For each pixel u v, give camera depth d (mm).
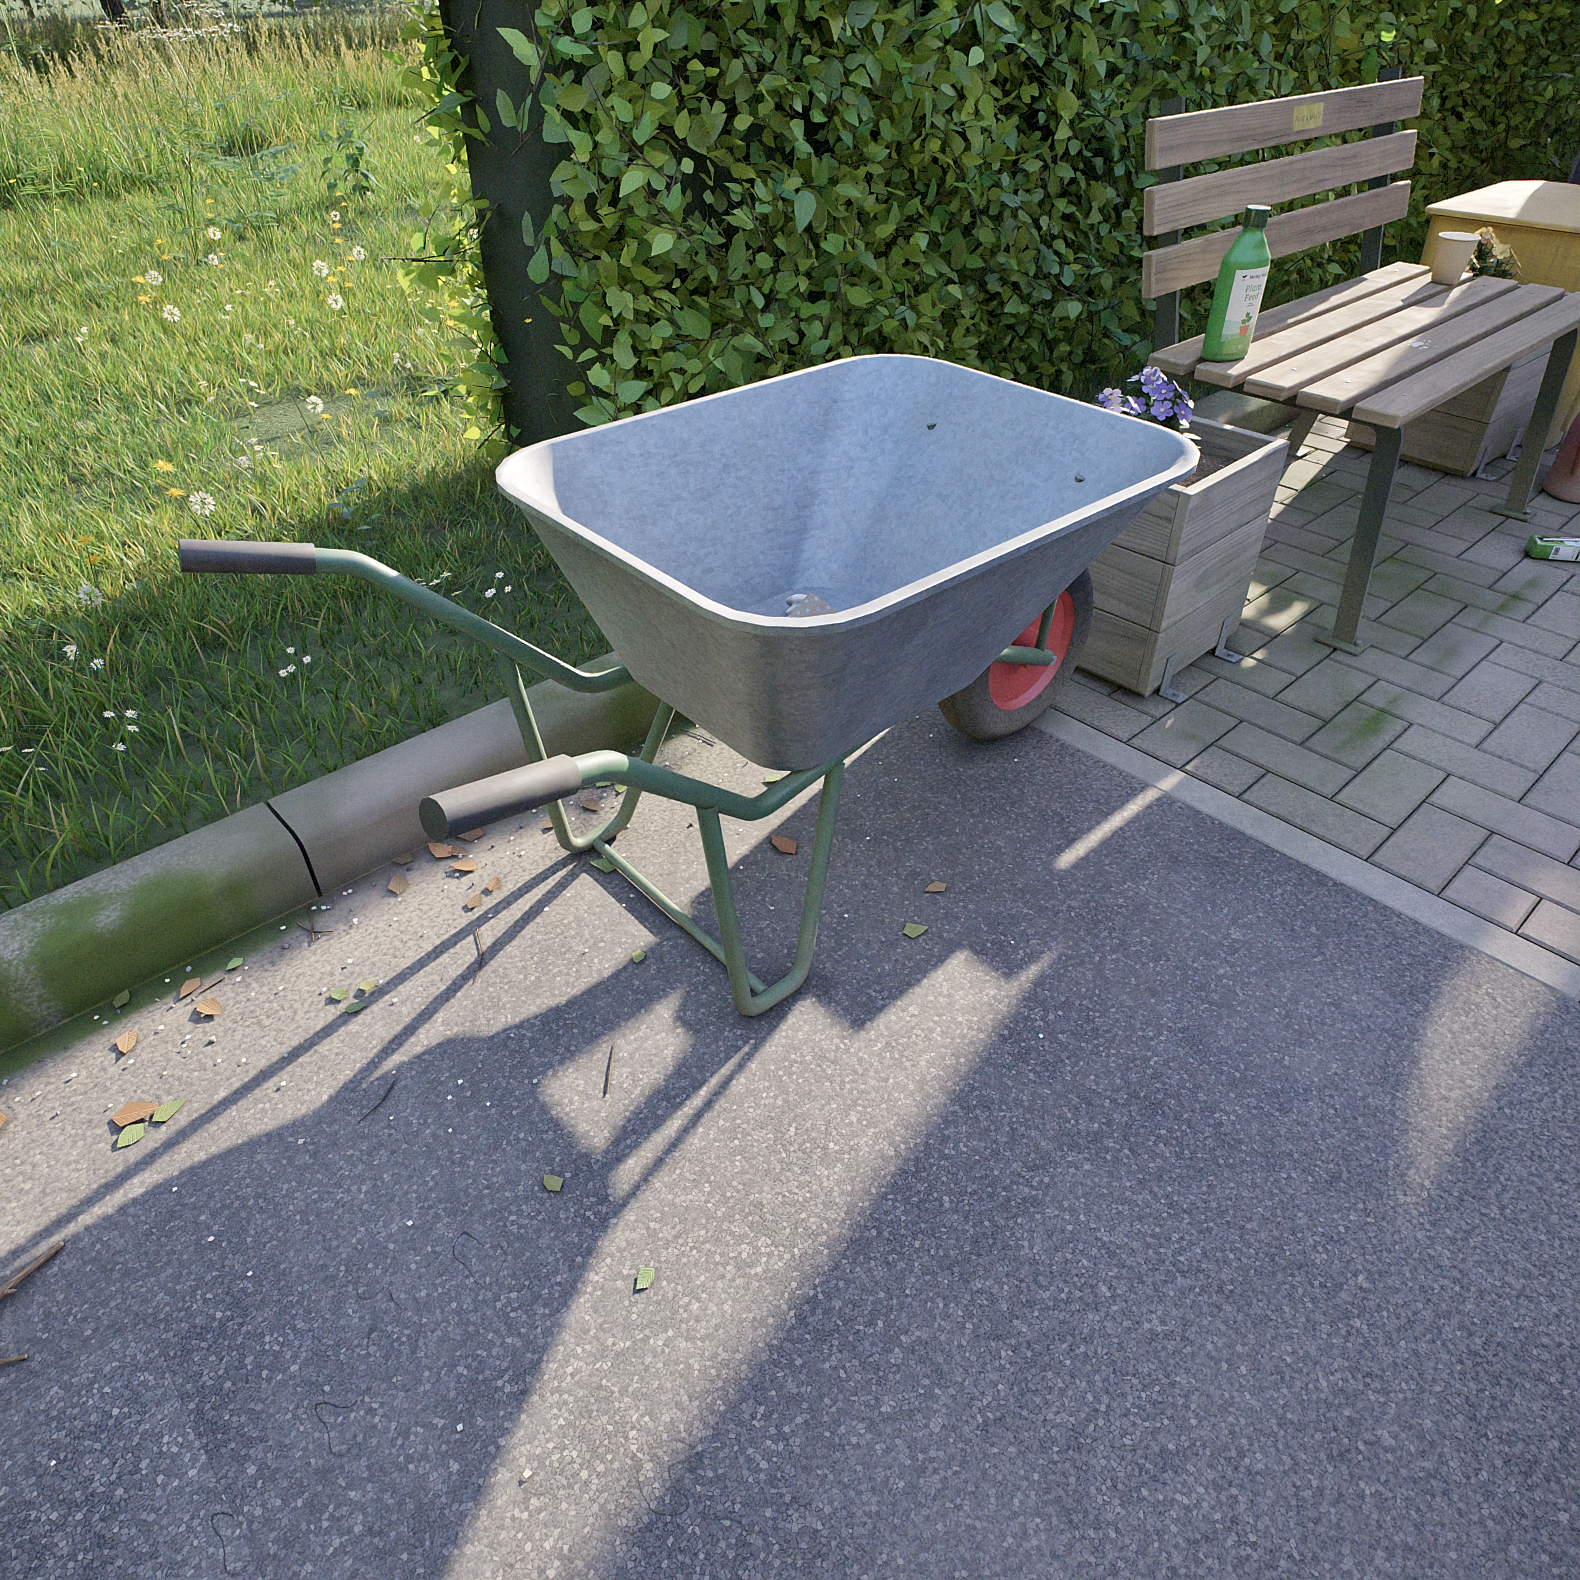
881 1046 1286
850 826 1610
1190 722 1823
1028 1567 871
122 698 1745
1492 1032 1298
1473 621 2093
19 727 1675
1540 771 1713
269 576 2036
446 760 1579
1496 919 1451
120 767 1505
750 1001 1291
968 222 2435
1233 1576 865
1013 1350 1006
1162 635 1787
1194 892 1493
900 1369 993
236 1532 893
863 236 2264
